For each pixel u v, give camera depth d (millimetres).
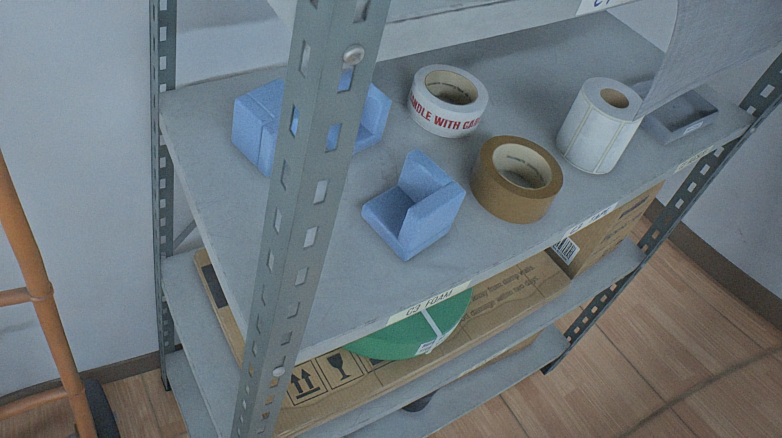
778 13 548
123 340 1170
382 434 1097
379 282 584
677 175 1715
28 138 782
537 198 640
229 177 680
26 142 784
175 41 760
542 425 1248
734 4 471
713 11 449
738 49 541
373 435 1094
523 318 962
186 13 784
